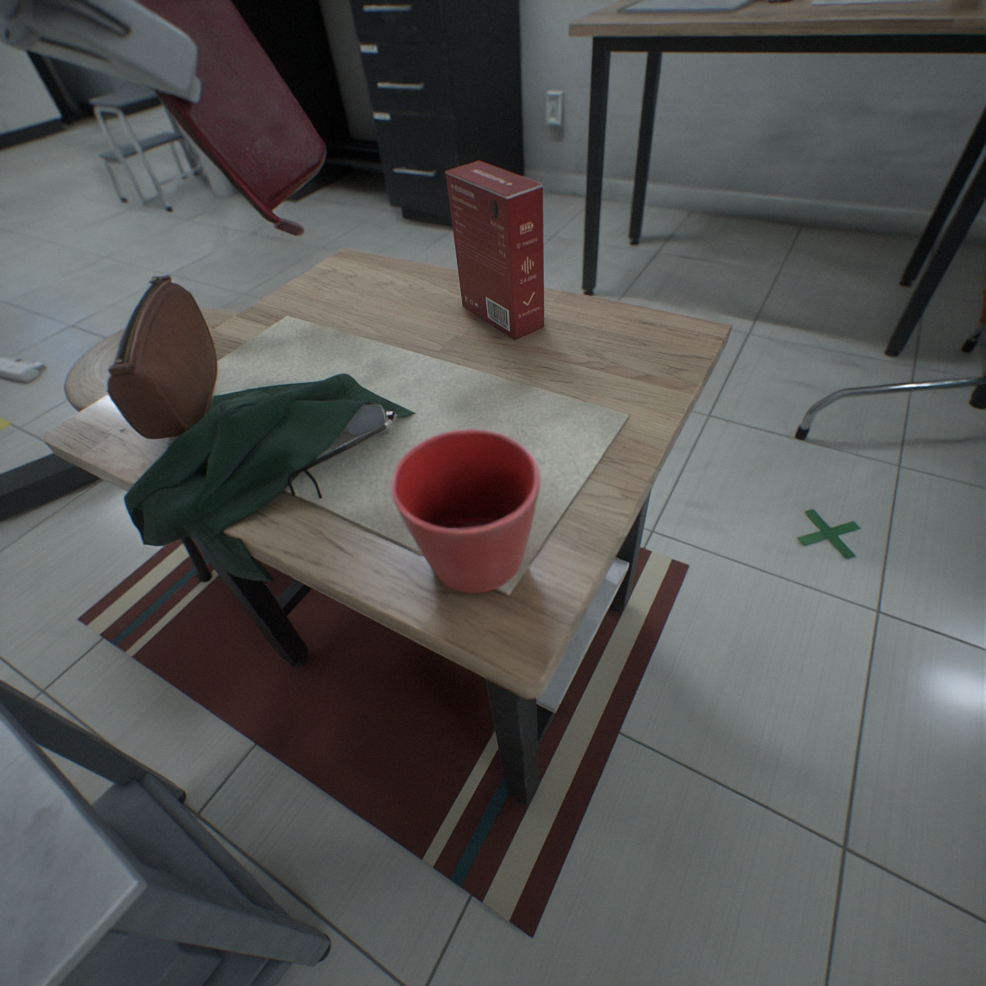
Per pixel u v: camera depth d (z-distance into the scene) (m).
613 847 0.845
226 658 1.106
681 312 1.868
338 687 1.047
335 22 2.671
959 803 0.852
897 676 0.988
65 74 4.452
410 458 0.426
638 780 0.905
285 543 0.504
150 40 0.368
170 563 1.282
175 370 0.580
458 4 1.943
